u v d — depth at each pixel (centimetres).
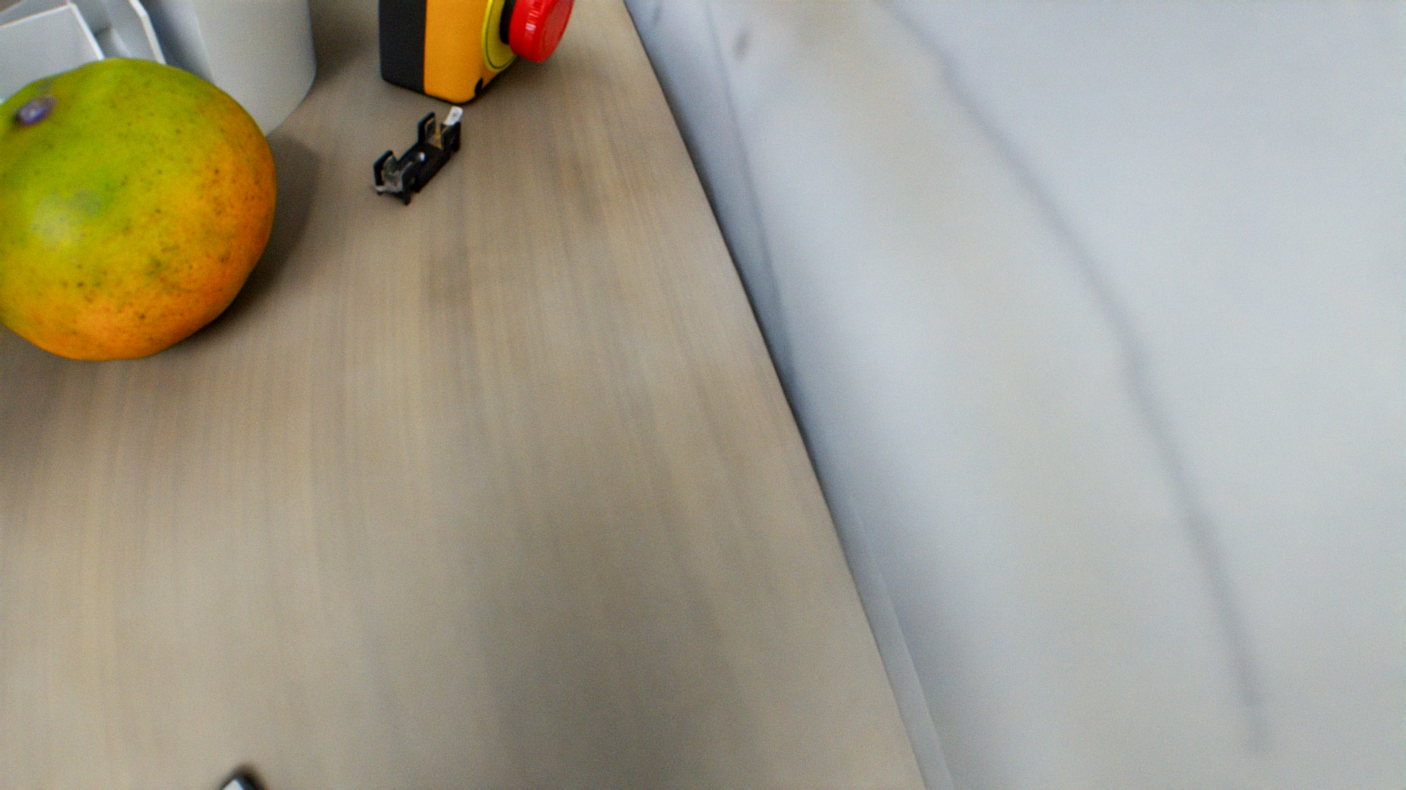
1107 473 9.2
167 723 5.9
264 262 11.2
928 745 14.1
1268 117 5.4
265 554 8.6
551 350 14.4
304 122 13.7
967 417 12.4
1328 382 5.2
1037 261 10.2
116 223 5.5
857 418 16.2
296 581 8.7
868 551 16.2
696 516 14.1
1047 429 10.4
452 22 13.8
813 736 12.4
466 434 12.2
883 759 12.8
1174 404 7.8
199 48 8.8
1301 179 5.1
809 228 17.0
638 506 13.5
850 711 13.2
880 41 12.8
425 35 14.1
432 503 11.1
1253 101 5.5
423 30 13.9
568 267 16.0
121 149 5.3
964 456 12.6
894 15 12.2
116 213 5.4
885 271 14.3
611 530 12.8
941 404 13.1
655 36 26.2
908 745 13.3
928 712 14.1
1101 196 8.6
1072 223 9.3
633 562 12.7
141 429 7.9
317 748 7.4
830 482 17.7
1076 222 9.2
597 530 12.7
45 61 6.8
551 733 9.9
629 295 16.6
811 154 16.4
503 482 12.1
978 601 12.4
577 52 22.3
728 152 20.9
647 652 11.7
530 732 9.7
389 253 13.3
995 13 9.6
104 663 5.6
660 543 13.3
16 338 6.5
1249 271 6.3
